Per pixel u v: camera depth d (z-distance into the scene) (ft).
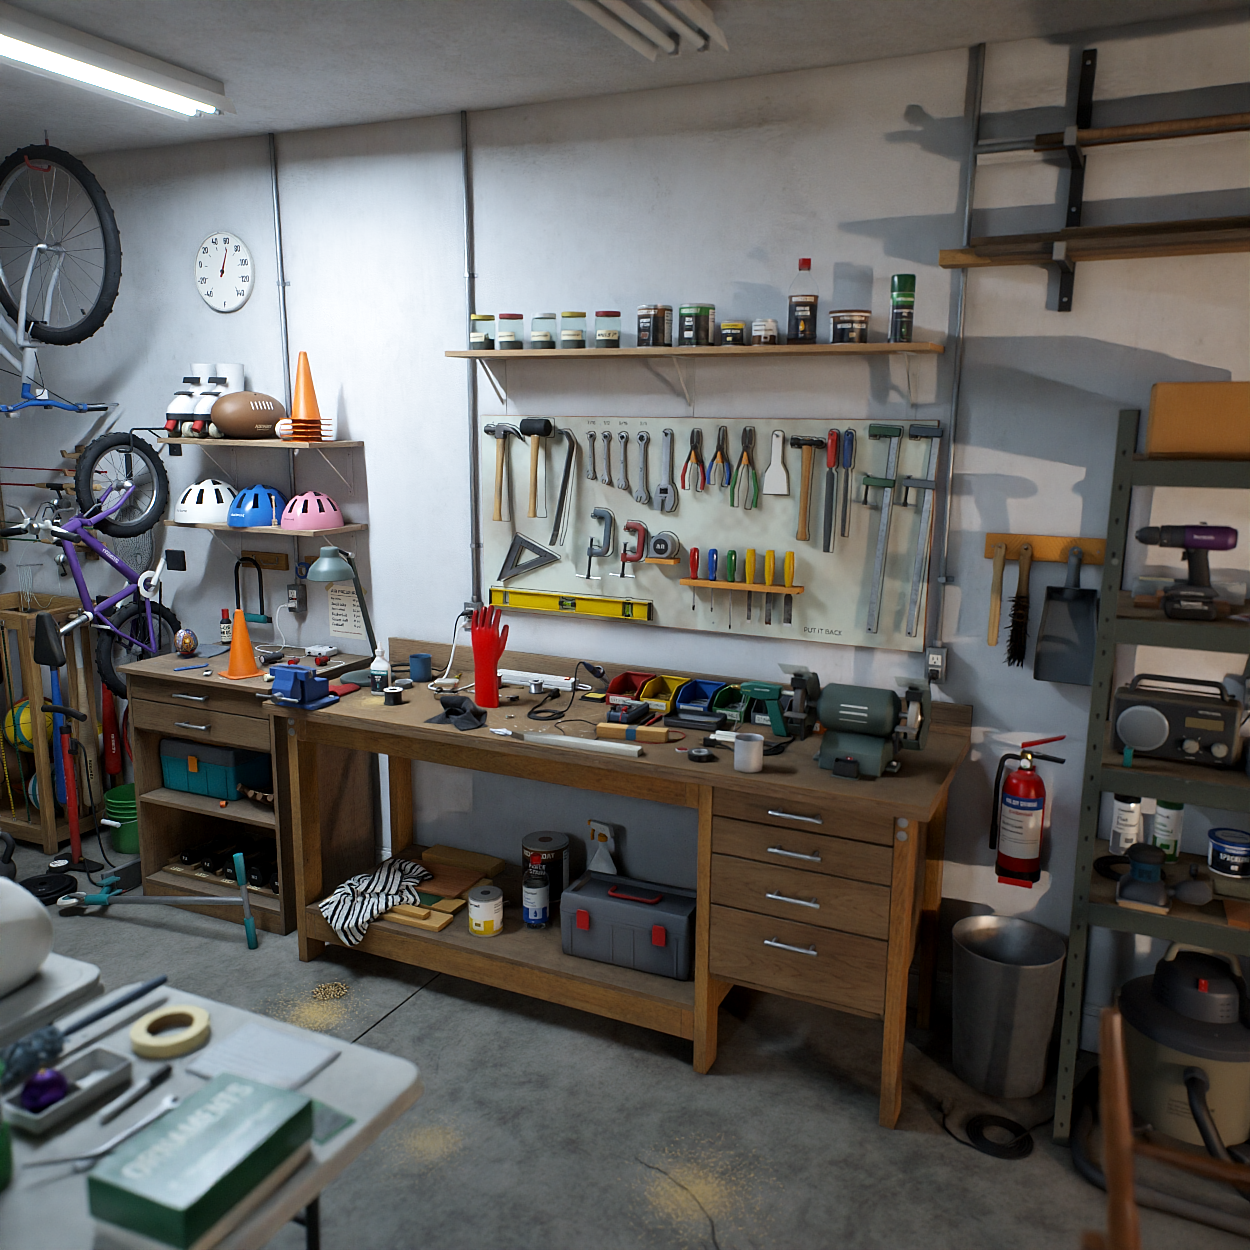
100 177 13.957
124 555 15.000
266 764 13.409
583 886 10.965
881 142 9.904
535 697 11.627
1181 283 9.107
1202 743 8.492
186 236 13.539
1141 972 10.213
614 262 11.197
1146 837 9.981
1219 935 8.356
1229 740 8.401
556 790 12.652
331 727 11.235
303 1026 10.767
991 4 8.492
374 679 11.613
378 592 13.255
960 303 9.778
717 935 9.723
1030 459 9.829
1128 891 8.645
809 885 9.255
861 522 10.516
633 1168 8.811
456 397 12.292
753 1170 8.804
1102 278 9.343
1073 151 8.591
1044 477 9.806
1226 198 8.879
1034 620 10.056
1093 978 10.408
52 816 14.761
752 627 11.187
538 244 11.527
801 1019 10.947
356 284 12.598
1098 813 10.006
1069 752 10.132
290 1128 5.159
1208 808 9.720
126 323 14.220
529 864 11.919
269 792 13.048
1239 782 8.213
